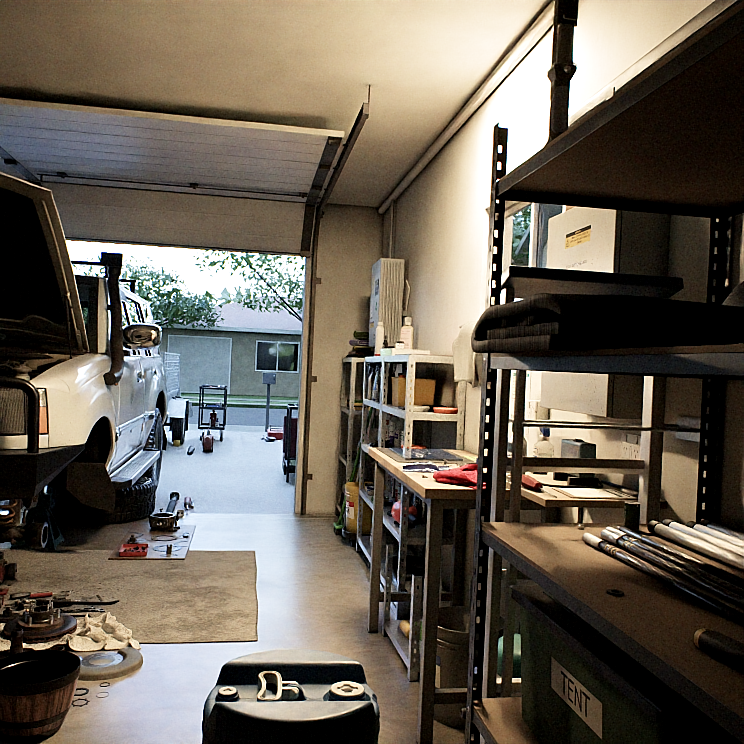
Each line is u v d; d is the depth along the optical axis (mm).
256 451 10718
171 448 10616
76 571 4383
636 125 1202
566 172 1497
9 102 3877
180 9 2964
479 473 1649
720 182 1520
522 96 3153
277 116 4196
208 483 7747
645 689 1094
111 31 3193
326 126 4332
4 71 3706
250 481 8001
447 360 3762
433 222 4641
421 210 4994
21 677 2633
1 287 4252
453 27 3012
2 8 3025
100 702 2752
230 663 1555
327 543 5370
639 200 1703
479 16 2909
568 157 1394
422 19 2955
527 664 1537
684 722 1033
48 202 3785
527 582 2863
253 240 6157
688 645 941
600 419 2328
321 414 6405
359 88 3718
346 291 6424
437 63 3372
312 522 6062
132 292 6841
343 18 2977
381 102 3900
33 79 3797
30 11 3040
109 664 3052
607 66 2386
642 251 1971
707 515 1754
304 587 4285
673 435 1926
